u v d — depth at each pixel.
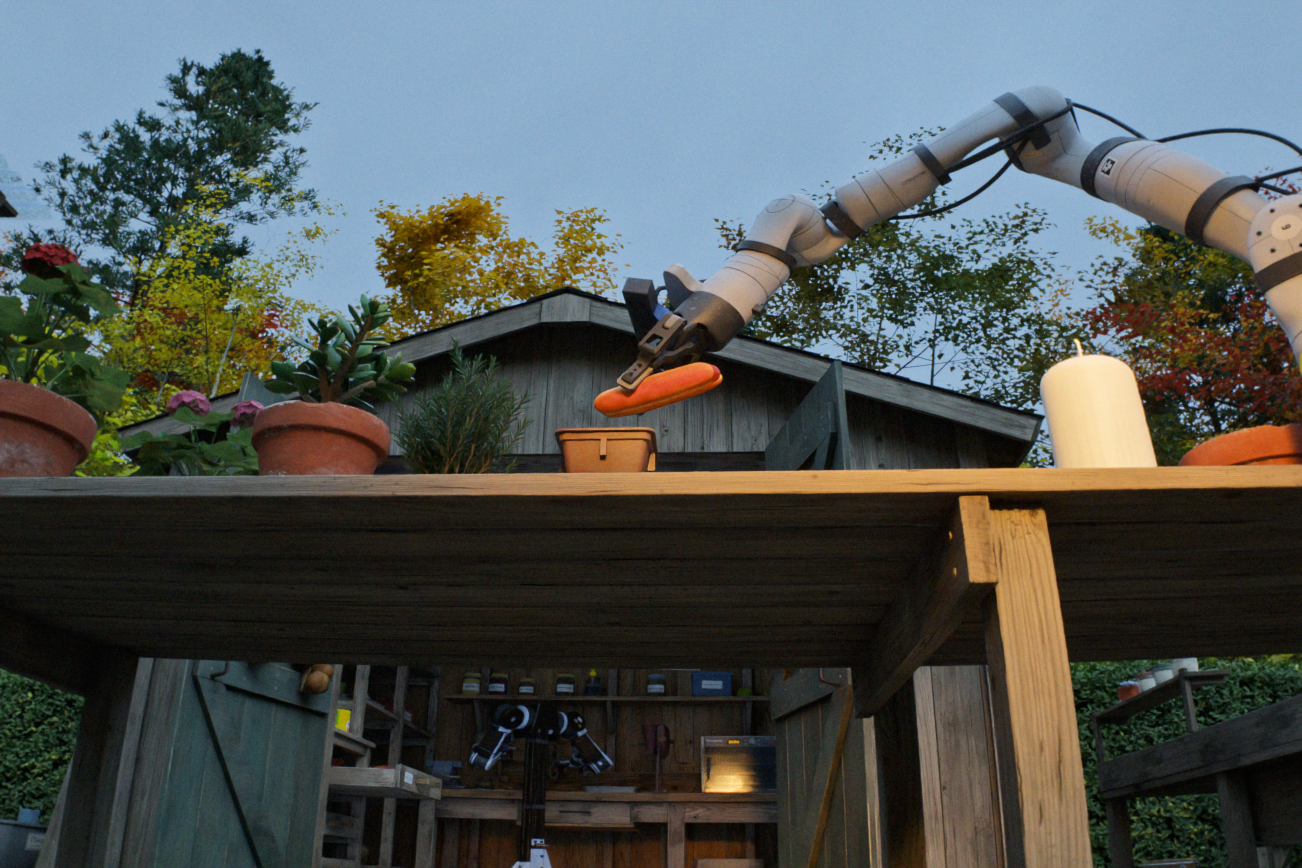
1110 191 1.068
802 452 2.789
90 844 1.092
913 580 0.832
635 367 1.166
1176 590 0.899
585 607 0.963
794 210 1.241
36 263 0.966
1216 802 4.766
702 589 0.897
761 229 1.255
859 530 0.747
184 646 1.184
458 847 4.441
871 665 1.049
